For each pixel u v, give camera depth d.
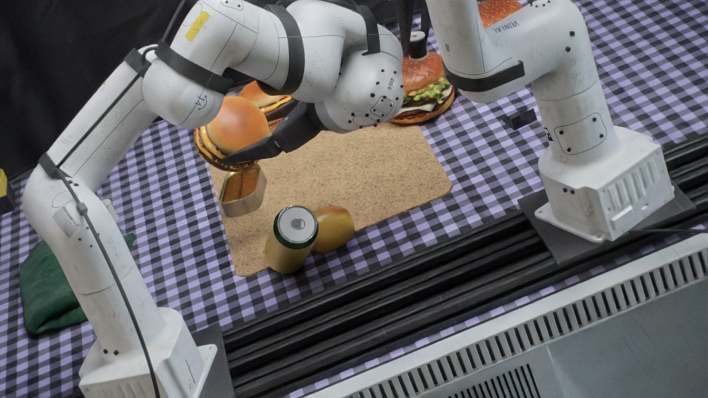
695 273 1.810
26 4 2.547
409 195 2.131
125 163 2.572
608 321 2.568
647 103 2.127
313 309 1.917
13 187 2.651
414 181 2.161
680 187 1.871
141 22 2.601
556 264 1.814
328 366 1.822
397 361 1.809
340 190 2.215
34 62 2.599
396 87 1.857
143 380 1.765
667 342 2.465
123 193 2.473
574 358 2.513
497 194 2.055
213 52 1.733
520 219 1.921
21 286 2.261
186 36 1.733
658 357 2.440
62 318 2.153
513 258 1.870
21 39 2.578
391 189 2.164
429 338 1.821
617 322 2.557
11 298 2.291
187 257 2.208
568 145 1.797
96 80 2.638
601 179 1.776
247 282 2.086
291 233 1.930
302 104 1.968
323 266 2.052
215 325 1.945
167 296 2.130
